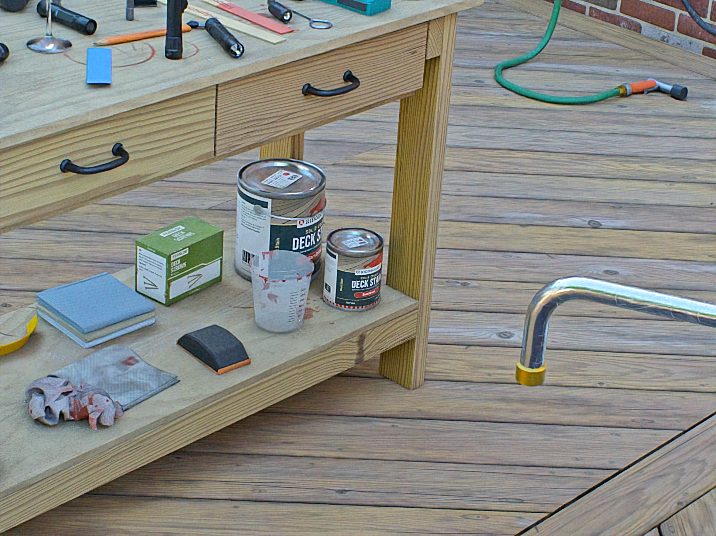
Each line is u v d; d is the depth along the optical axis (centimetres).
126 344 313.5
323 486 313.3
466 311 375.1
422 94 318.3
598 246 406.0
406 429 331.7
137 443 290.8
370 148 448.0
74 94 257.6
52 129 248.8
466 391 345.3
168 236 327.9
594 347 363.9
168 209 409.3
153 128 267.3
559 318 374.1
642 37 535.7
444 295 380.2
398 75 305.6
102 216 404.0
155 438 293.6
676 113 482.2
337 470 318.0
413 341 339.2
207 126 275.7
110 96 257.8
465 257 396.8
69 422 289.9
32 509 278.3
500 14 546.5
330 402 338.6
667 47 529.1
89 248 389.4
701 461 328.2
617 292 146.3
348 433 329.3
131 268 339.3
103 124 259.6
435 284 384.5
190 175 426.8
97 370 302.4
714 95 496.0
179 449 321.2
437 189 326.0
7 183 250.3
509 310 375.9
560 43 526.2
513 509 310.8
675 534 306.8
